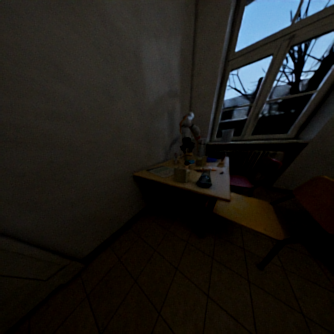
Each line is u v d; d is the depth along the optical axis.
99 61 0.424
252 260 0.594
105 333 0.390
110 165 0.593
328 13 0.722
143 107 0.687
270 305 0.433
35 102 0.317
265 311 0.419
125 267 0.595
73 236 0.522
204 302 0.451
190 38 0.941
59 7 0.309
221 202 0.662
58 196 0.427
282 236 0.419
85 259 0.609
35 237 0.400
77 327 0.407
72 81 0.373
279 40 0.882
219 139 1.591
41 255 0.414
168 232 0.807
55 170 0.398
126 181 0.734
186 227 0.843
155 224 0.892
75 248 0.548
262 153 1.275
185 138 0.703
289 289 0.475
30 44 0.285
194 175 0.625
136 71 0.575
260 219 0.510
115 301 0.468
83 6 0.348
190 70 1.101
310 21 0.769
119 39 0.464
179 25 0.772
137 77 0.590
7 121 0.286
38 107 0.325
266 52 0.944
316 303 0.432
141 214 1.017
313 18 0.757
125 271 0.576
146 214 1.022
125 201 0.781
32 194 0.363
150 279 0.537
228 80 1.189
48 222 0.422
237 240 0.714
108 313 0.436
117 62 0.482
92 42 0.391
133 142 0.694
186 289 0.493
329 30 0.750
